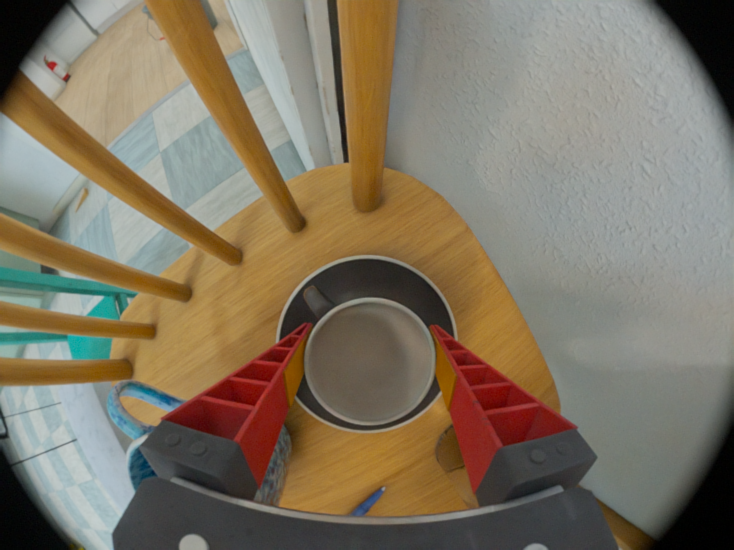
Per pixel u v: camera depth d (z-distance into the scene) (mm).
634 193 121
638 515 149
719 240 58
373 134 116
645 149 94
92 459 263
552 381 178
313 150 313
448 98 259
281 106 433
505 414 64
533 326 363
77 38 700
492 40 152
